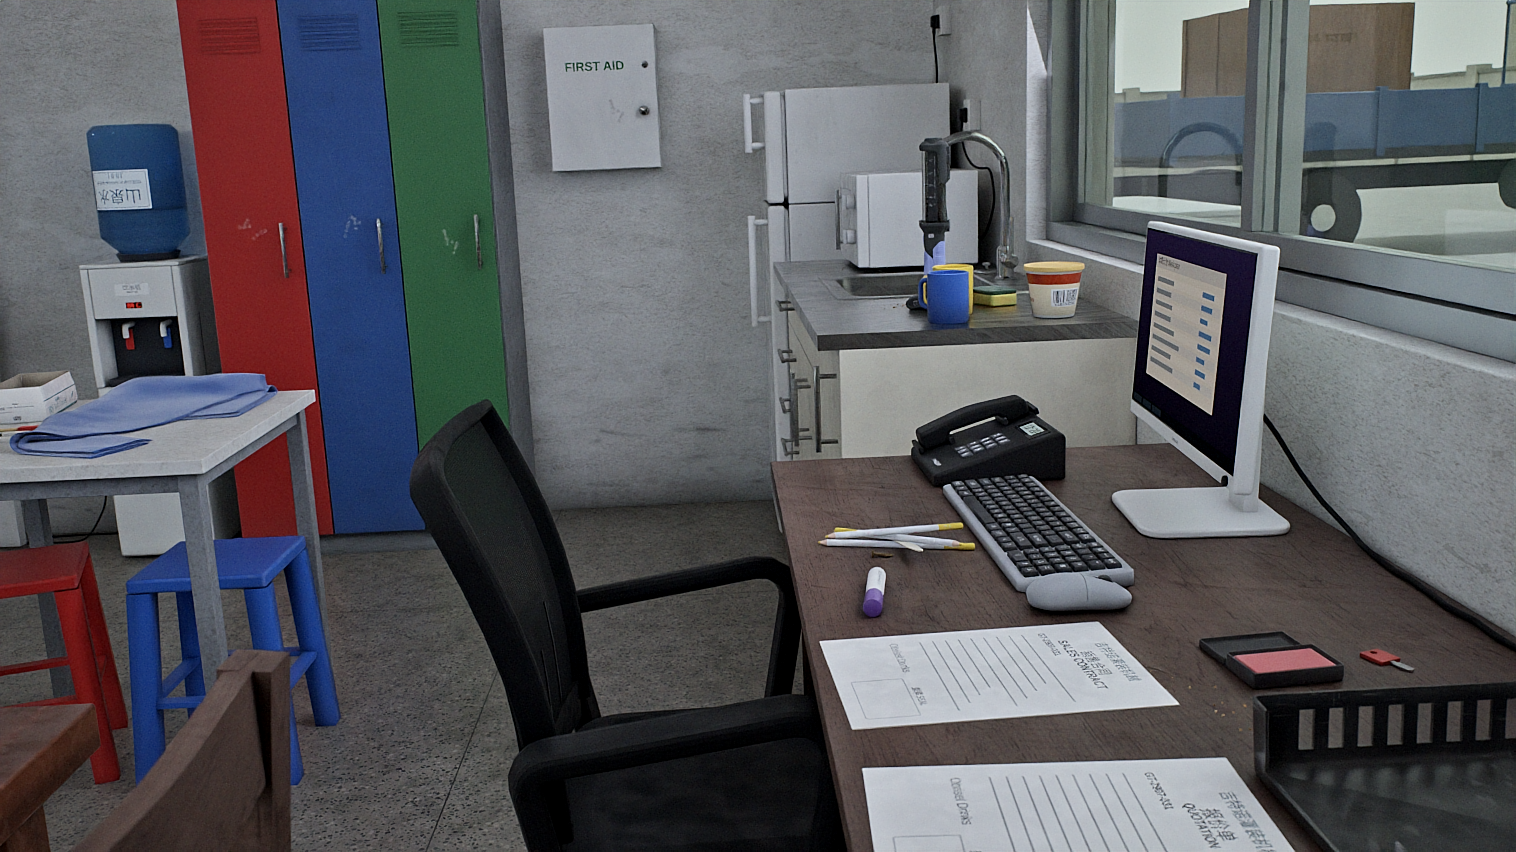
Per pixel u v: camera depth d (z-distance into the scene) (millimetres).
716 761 1792
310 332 4090
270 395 2960
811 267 3738
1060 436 1935
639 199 4497
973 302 2775
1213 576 1506
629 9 4369
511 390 4202
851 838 971
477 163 4004
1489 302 1436
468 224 4040
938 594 1483
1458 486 1406
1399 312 1606
